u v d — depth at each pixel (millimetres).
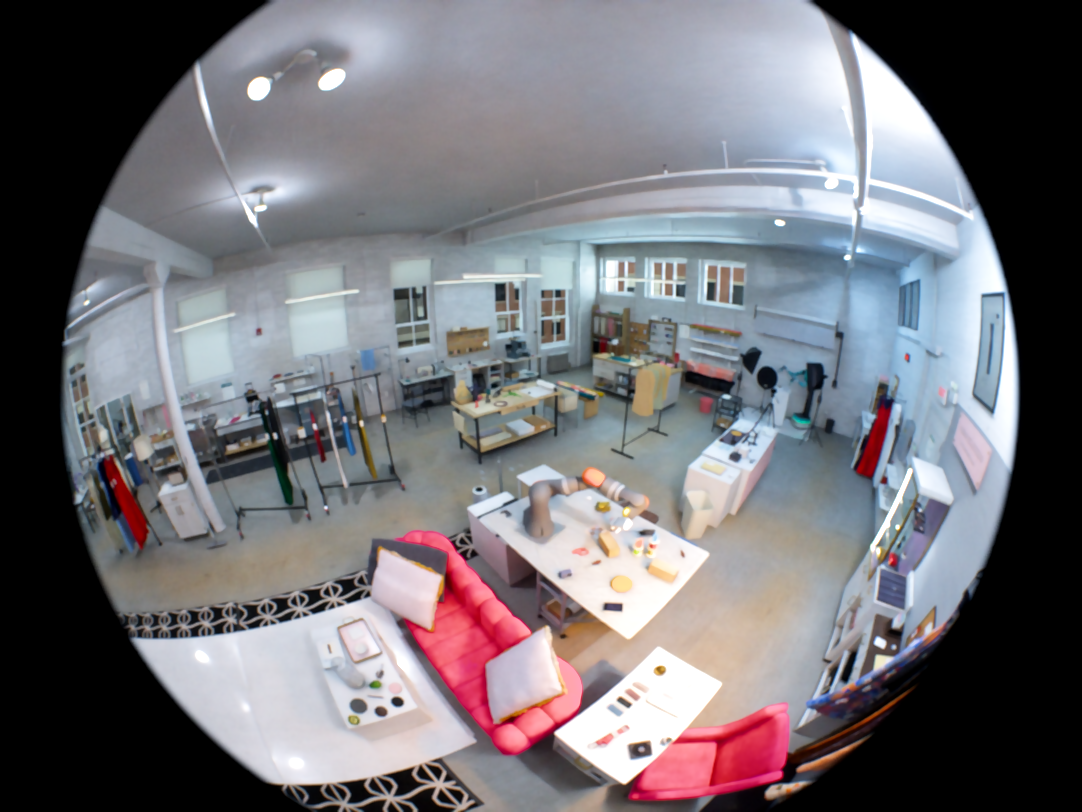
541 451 5840
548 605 2553
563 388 6940
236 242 3535
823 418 6110
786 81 757
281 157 1602
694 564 2120
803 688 1248
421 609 2082
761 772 409
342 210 3815
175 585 1616
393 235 6517
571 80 1332
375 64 913
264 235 3817
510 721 1378
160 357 2054
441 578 2219
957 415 1071
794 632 1905
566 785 987
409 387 7174
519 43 948
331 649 1643
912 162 608
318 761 729
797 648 1710
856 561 2398
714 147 2002
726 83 1031
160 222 1288
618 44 910
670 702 1191
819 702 595
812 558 2756
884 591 1152
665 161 2583
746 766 538
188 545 2358
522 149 2540
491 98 1550
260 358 5264
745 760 589
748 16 392
